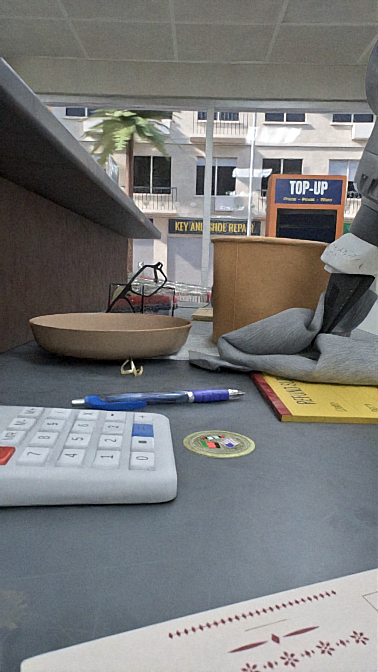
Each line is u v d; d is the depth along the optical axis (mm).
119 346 494
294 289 568
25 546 180
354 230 478
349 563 175
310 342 500
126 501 210
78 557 173
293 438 304
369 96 475
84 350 496
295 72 3178
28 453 221
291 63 3158
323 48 2955
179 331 534
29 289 652
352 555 180
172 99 3259
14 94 308
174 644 134
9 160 469
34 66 3207
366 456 278
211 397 377
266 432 314
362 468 261
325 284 589
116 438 249
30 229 649
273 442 295
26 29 2838
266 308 574
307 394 396
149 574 165
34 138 385
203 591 157
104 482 208
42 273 704
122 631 139
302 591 157
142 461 222
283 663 130
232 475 246
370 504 220
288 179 3090
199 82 3198
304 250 559
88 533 189
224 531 193
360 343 451
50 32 2860
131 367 508
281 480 242
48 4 2565
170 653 131
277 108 3259
